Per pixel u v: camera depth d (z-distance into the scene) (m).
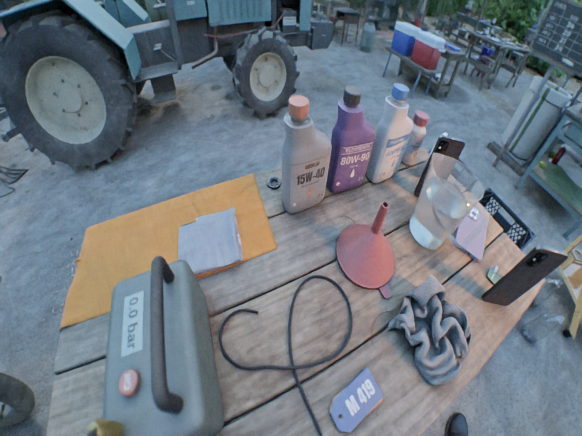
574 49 1.270
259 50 1.940
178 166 1.878
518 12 5.586
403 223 0.535
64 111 1.511
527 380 0.949
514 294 0.373
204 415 0.213
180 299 0.277
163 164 1.889
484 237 0.503
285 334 0.373
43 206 1.526
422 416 0.298
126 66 1.607
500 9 6.272
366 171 0.620
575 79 6.913
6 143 2.091
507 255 0.483
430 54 2.652
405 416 0.300
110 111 1.614
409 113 2.731
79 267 0.412
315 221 0.526
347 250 0.446
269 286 0.425
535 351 1.036
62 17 1.197
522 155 2.098
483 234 0.508
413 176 0.647
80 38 1.253
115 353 0.228
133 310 0.261
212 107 2.551
